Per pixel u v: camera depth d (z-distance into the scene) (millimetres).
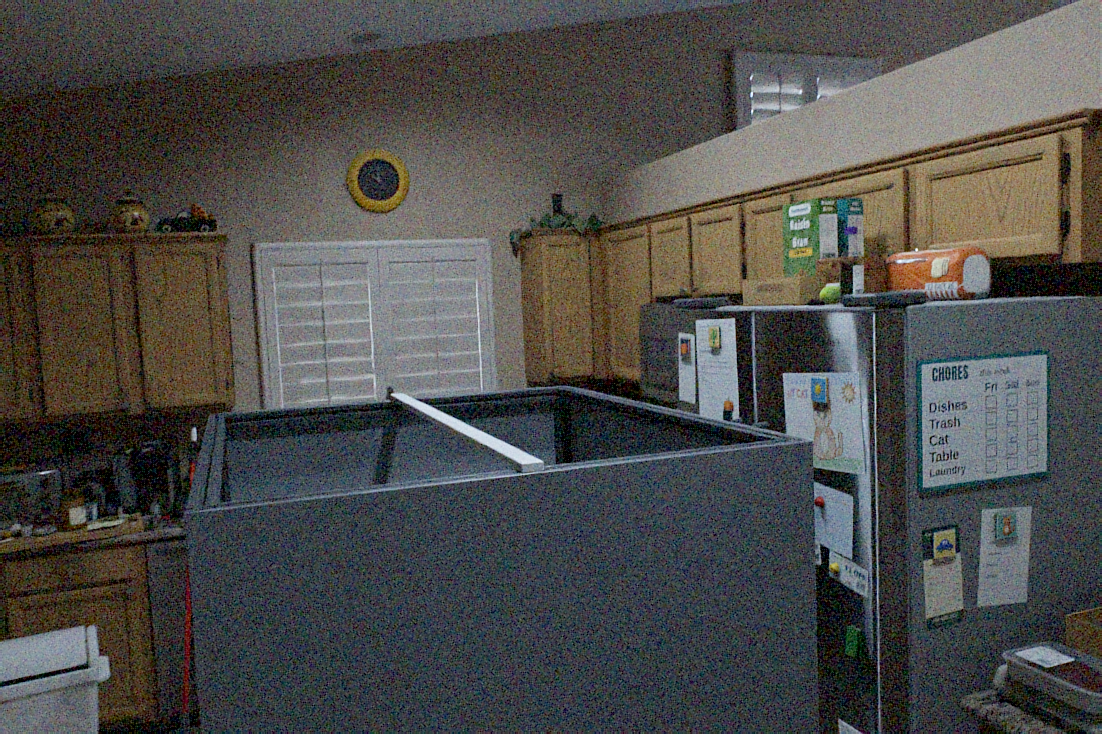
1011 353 1880
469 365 4607
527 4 4147
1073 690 1642
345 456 2471
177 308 3865
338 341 4391
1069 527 1972
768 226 3010
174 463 3965
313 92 4297
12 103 3889
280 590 1236
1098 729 1618
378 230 4438
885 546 1812
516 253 4679
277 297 4273
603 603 1412
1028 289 2391
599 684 1418
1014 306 1883
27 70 3569
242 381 4270
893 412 1798
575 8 4397
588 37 4738
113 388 3801
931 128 2469
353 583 1271
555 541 1377
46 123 3936
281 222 4285
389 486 1312
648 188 4242
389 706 1300
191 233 3903
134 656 3601
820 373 1943
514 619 1361
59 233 3782
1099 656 1824
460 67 4523
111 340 3788
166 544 3613
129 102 4039
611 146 4818
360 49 4310
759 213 3053
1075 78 2033
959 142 2175
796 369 2031
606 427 2400
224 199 4195
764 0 5070
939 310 1819
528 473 1355
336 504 1256
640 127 4867
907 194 2381
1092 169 1892
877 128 2679
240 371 4264
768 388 2149
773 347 2116
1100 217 1907
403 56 4426
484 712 1352
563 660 1393
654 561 1440
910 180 2367
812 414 1982
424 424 2544
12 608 3447
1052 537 1957
